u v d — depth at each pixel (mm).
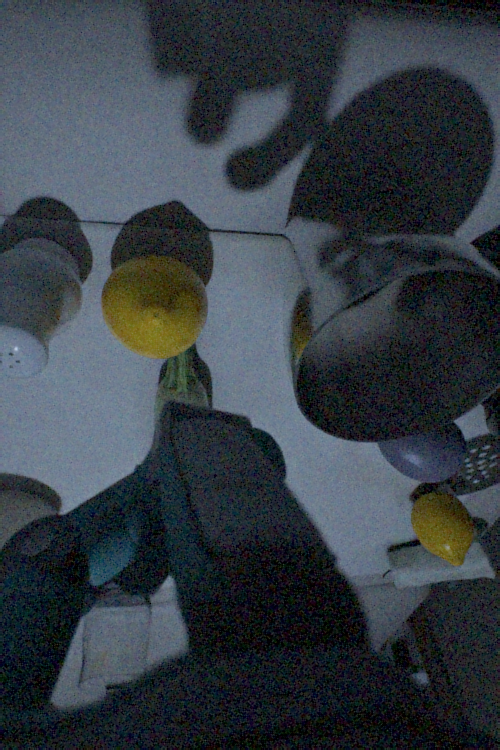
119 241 255
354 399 247
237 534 50
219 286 283
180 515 61
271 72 212
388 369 257
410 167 246
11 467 383
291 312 200
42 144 219
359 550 570
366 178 248
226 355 323
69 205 240
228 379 339
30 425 350
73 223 246
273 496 60
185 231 255
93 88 206
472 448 436
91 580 100
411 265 163
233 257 270
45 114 210
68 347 303
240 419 93
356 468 441
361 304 288
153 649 753
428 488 480
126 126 217
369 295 289
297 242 232
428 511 450
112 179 233
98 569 100
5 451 368
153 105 213
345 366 261
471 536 441
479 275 208
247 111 220
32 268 220
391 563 554
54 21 194
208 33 203
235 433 82
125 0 197
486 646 926
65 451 376
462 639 970
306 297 189
